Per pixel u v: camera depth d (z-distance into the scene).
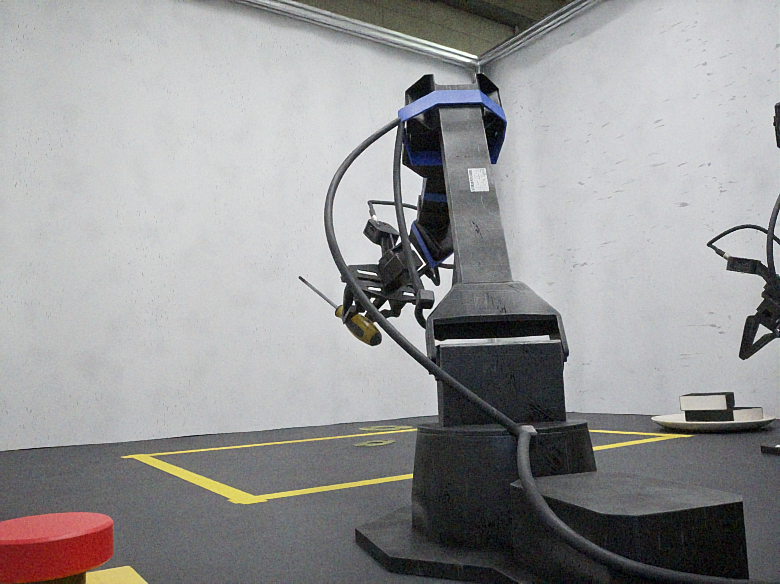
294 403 1.569
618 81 1.616
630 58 1.585
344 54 1.773
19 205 1.300
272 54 1.654
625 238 1.586
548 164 1.804
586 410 1.654
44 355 1.294
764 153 1.308
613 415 1.538
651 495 0.336
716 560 0.304
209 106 1.548
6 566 0.184
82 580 0.202
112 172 1.397
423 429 0.466
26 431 1.260
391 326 0.451
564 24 1.765
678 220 1.459
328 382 1.614
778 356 1.274
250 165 1.575
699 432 1.103
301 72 1.686
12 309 1.269
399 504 0.612
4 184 1.284
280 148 1.634
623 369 1.577
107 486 0.774
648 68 1.537
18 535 0.191
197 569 0.425
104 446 1.253
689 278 1.431
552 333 0.509
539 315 0.498
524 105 1.881
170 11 1.518
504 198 1.943
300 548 0.469
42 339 1.296
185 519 0.579
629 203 1.579
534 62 1.861
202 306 1.485
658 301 1.496
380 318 0.454
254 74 1.613
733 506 0.311
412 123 0.663
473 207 0.563
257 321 1.531
